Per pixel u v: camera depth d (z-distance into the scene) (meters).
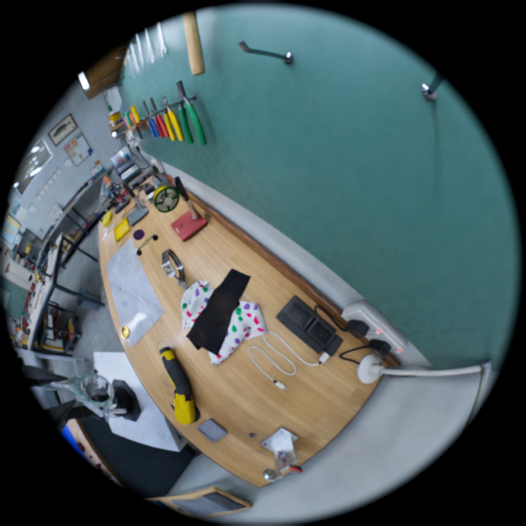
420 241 0.092
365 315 0.242
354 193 0.124
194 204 0.629
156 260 0.499
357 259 0.182
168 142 0.328
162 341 0.367
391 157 0.070
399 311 0.165
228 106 0.128
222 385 0.317
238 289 0.436
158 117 0.201
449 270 0.072
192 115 0.147
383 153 0.073
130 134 0.765
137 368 0.315
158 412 0.296
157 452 0.324
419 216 0.081
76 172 1.073
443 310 0.092
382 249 0.138
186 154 0.314
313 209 0.184
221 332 0.378
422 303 0.120
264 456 0.198
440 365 0.111
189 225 0.544
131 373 0.357
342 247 0.190
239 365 0.344
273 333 0.380
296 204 0.200
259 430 0.249
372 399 0.264
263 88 0.086
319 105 0.076
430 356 0.133
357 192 0.120
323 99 0.069
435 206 0.062
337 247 0.198
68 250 1.476
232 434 0.240
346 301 0.322
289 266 0.430
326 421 0.248
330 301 0.368
